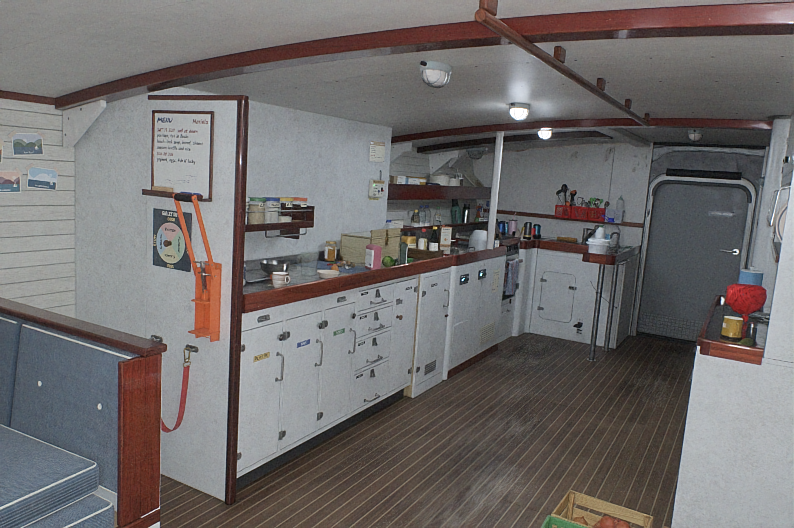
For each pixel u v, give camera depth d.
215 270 2.711
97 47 2.314
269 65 2.438
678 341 6.550
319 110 3.894
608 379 5.093
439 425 3.919
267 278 3.315
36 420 2.197
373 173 4.652
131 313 3.085
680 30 1.704
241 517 2.755
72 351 2.111
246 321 2.810
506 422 4.042
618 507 2.792
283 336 3.027
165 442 3.045
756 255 3.827
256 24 2.063
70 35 2.154
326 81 3.053
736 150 6.057
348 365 3.606
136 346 1.967
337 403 3.557
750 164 6.009
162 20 2.011
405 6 1.830
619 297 6.015
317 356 3.325
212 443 2.880
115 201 3.069
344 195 4.363
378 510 2.889
